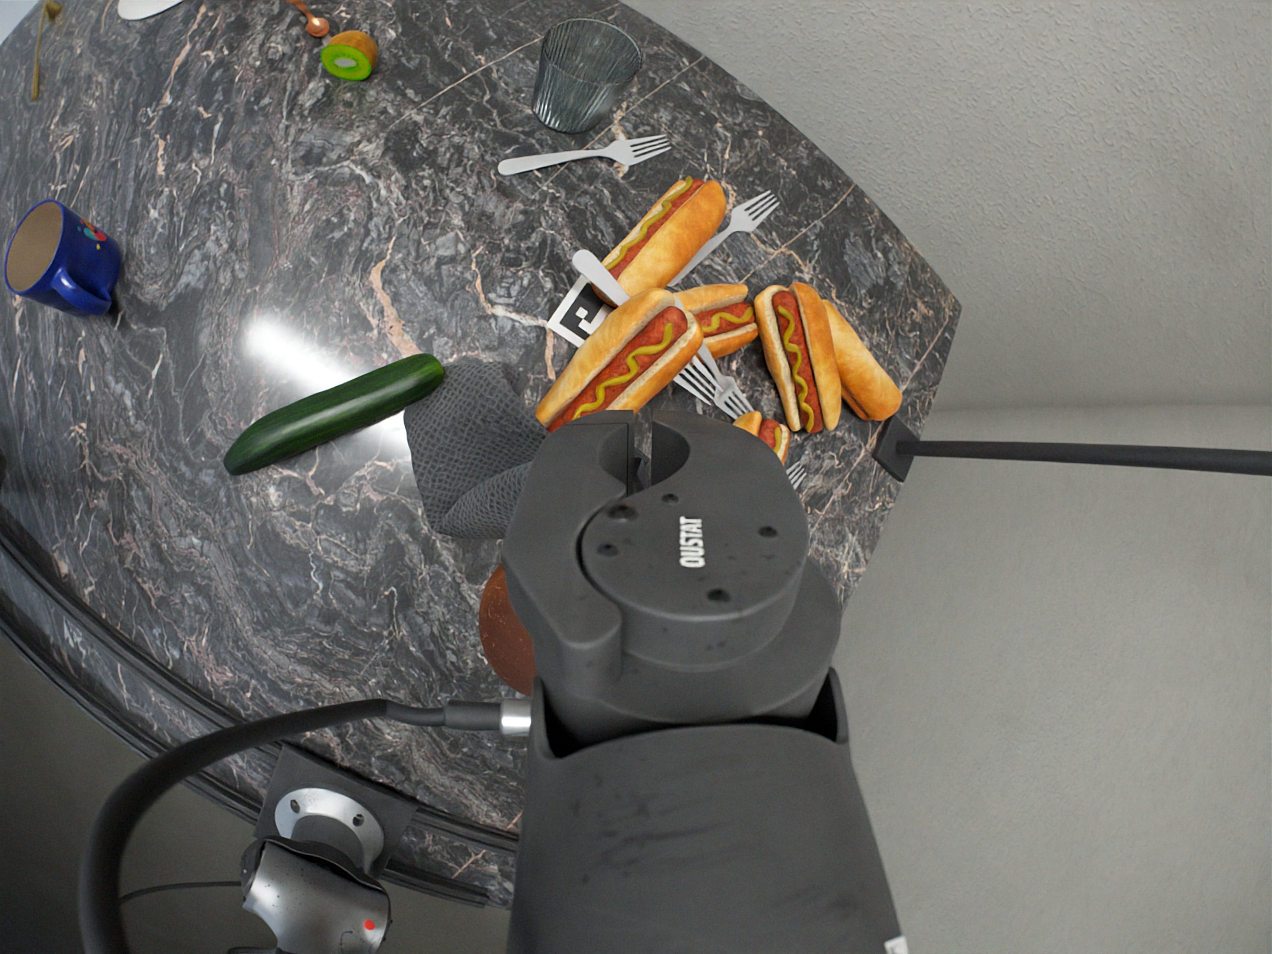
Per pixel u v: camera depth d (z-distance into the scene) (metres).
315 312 0.354
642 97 0.432
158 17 0.226
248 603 0.347
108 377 0.285
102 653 0.287
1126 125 0.327
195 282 0.311
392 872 0.374
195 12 0.247
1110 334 0.659
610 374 0.365
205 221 0.307
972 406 1.200
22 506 0.246
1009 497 0.996
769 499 0.112
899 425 0.547
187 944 0.792
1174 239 0.398
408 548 0.394
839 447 0.530
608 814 0.061
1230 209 0.272
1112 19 0.216
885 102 0.580
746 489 0.116
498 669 0.383
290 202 0.334
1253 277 0.303
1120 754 0.499
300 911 0.217
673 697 0.081
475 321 0.400
